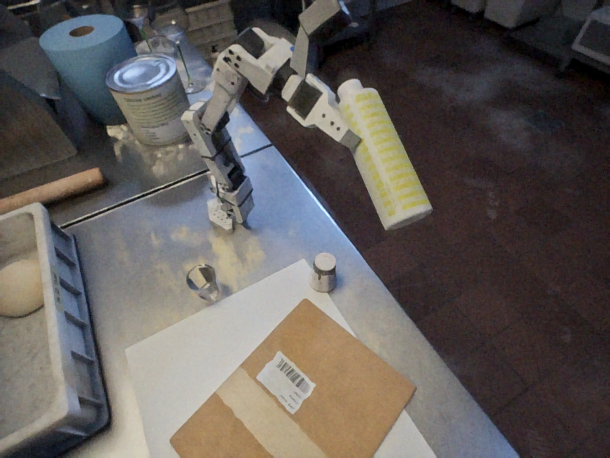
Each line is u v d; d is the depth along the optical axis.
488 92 2.369
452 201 1.801
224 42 2.226
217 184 0.586
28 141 0.757
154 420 0.472
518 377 1.274
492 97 2.334
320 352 0.511
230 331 0.543
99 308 0.581
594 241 1.611
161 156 0.811
